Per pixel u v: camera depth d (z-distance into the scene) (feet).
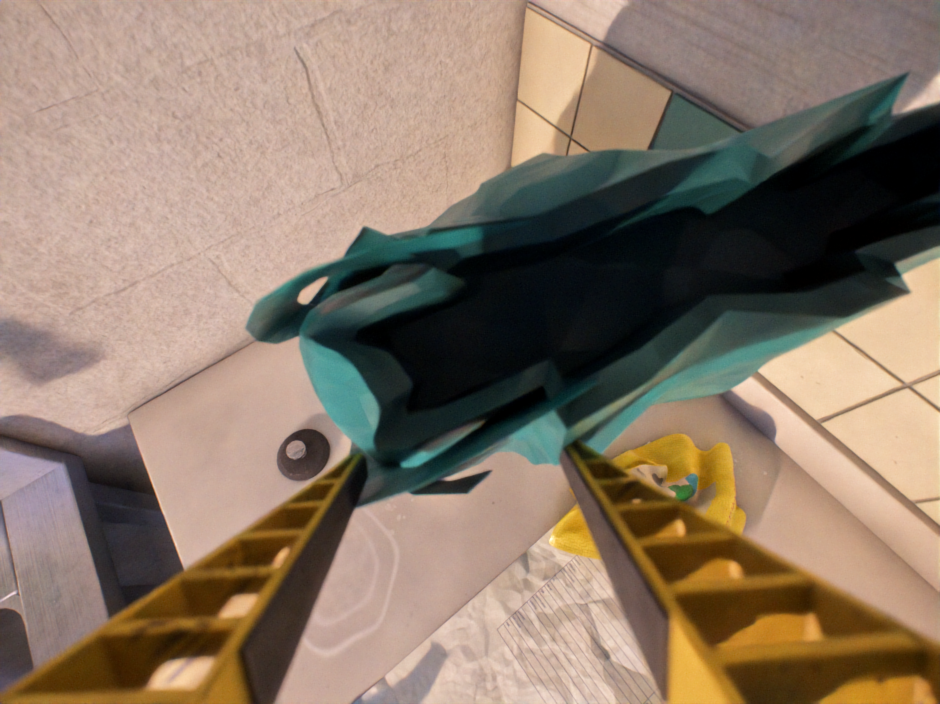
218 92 1.050
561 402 0.306
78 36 0.828
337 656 1.241
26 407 1.339
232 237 1.366
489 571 1.347
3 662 1.577
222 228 1.322
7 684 1.725
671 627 0.175
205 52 0.975
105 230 1.115
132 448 1.785
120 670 0.191
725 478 1.332
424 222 1.911
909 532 1.273
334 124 1.304
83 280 1.171
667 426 1.575
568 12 1.308
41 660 1.235
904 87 0.803
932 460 1.125
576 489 0.321
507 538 1.394
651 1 1.093
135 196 1.102
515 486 1.474
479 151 1.798
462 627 1.272
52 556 1.372
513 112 1.754
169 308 1.409
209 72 1.008
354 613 1.293
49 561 1.364
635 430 1.568
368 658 1.238
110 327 1.325
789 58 0.925
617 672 1.216
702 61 1.074
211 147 1.132
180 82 0.987
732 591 0.185
